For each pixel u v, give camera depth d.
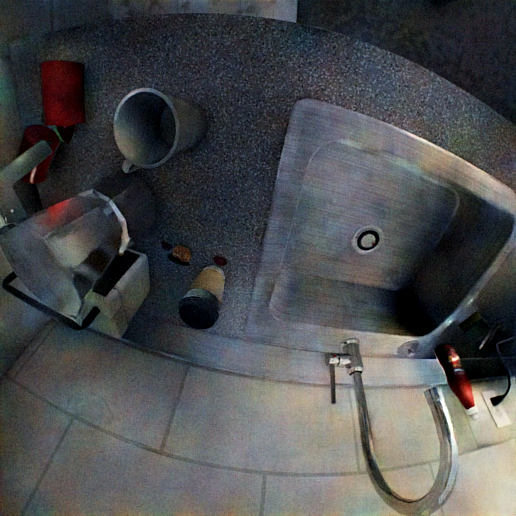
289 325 0.463
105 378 0.363
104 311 0.276
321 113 0.233
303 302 0.511
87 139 0.267
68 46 0.181
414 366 0.511
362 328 0.474
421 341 0.477
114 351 0.420
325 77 0.210
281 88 0.223
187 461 0.283
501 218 0.299
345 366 0.434
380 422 0.387
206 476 0.268
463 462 0.287
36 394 0.276
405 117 0.221
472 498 0.221
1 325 0.274
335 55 0.193
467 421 0.372
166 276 0.418
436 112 0.208
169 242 0.369
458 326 0.441
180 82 0.223
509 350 0.521
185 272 0.406
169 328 0.500
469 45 0.600
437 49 0.657
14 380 0.274
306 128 0.246
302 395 0.434
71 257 0.162
